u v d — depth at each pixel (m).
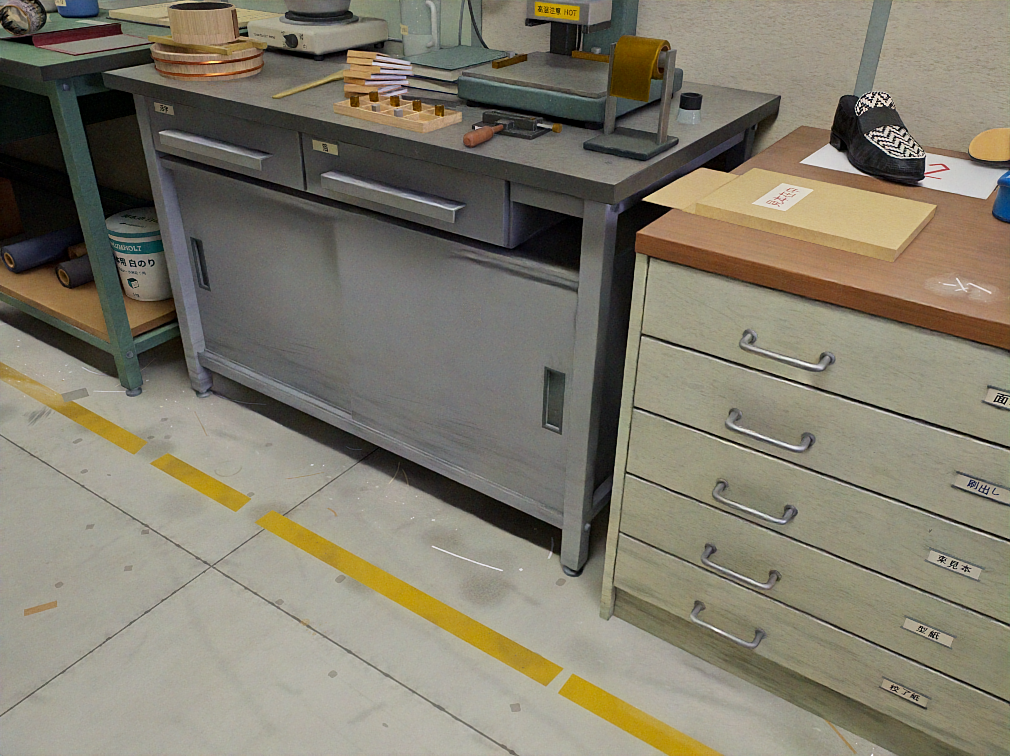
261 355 1.998
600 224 1.279
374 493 1.861
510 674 1.451
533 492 1.632
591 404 1.440
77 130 1.841
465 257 1.480
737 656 1.434
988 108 1.501
